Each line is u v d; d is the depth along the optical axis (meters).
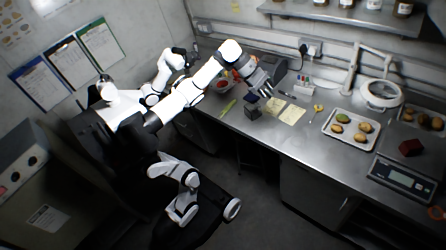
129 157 0.939
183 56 1.147
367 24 0.798
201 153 2.320
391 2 0.861
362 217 1.197
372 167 0.878
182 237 1.598
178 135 2.455
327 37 1.207
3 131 1.161
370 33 1.028
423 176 0.775
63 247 1.213
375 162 0.878
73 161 1.242
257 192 1.900
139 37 1.654
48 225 1.089
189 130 2.027
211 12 1.688
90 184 1.223
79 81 1.419
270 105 1.322
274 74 1.349
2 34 0.978
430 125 0.973
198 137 1.984
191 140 2.232
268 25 1.425
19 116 1.212
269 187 1.908
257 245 1.608
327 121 1.117
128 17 1.522
